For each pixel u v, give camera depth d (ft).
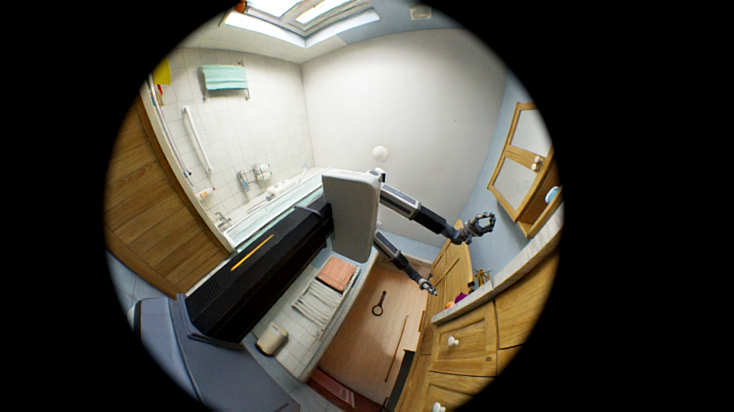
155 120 0.991
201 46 1.649
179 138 2.404
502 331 0.493
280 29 2.313
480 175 3.499
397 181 5.783
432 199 5.255
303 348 3.526
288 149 5.951
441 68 2.512
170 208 1.564
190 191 1.781
